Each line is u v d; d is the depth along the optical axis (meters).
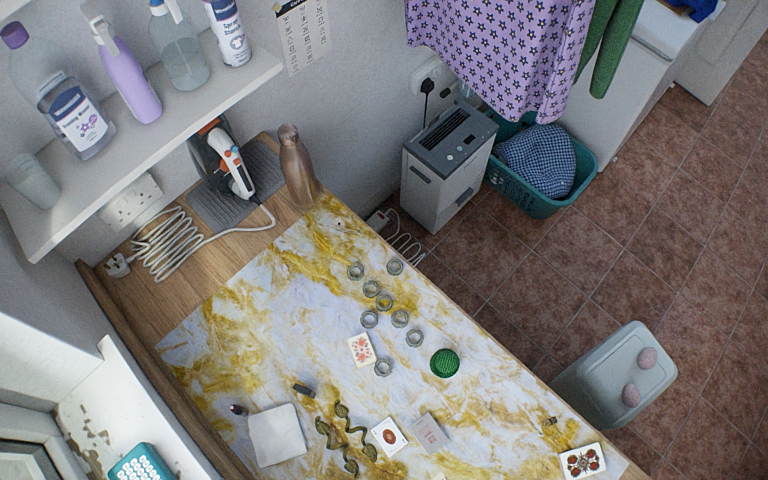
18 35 0.523
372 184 1.981
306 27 1.089
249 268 1.044
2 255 0.614
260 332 0.977
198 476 0.649
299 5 1.023
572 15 0.774
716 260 2.011
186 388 0.921
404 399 0.914
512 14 0.918
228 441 0.874
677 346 1.832
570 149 1.943
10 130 0.683
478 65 1.098
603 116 1.941
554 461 0.852
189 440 0.805
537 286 1.970
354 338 0.958
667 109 2.437
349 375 0.937
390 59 1.459
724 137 2.354
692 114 2.425
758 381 1.741
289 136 0.891
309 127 1.378
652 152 2.296
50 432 0.641
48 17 0.620
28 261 0.710
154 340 0.968
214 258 1.056
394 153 1.945
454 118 1.784
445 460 0.859
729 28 2.061
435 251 2.049
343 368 0.943
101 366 0.723
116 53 0.626
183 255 1.055
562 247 2.052
